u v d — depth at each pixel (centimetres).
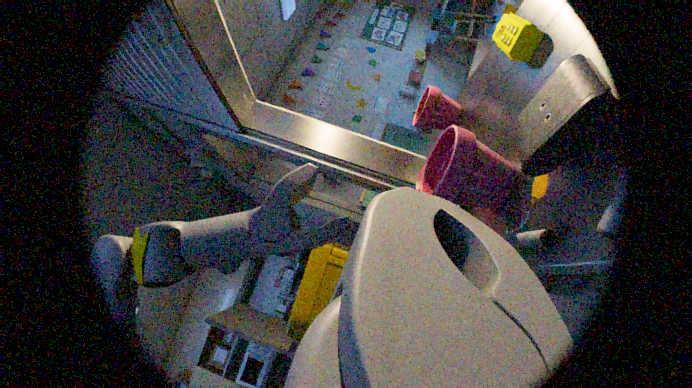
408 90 324.6
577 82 22.1
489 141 52.0
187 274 28.2
